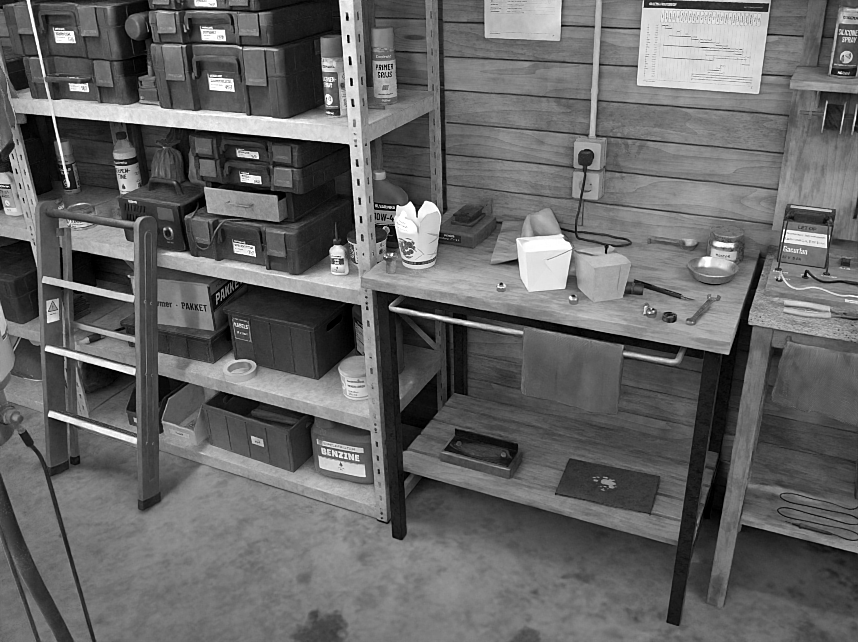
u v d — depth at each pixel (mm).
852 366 1721
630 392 2546
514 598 2288
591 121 2226
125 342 2904
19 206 2896
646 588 2302
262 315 2618
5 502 646
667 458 2429
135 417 2998
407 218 2170
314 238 2384
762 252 2190
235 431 2804
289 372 2675
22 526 2615
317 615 2255
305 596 2319
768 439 2405
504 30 2243
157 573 2414
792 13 1925
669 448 2459
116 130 2998
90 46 2337
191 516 2640
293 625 2225
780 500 2159
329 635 2191
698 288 1982
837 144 1977
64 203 3015
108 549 2511
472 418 2638
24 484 2810
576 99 2250
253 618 2251
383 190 2441
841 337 1752
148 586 2368
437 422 2625
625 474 2343
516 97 2316
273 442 2732
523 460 2446
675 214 2253
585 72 2202
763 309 1828
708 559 2392
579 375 1889
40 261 2632
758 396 1924
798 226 1963
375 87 2240
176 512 2660
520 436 2542
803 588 2275
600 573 2360
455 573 2381
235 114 2217
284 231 2314
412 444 2523
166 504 2697
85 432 3085
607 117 2226
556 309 1906
